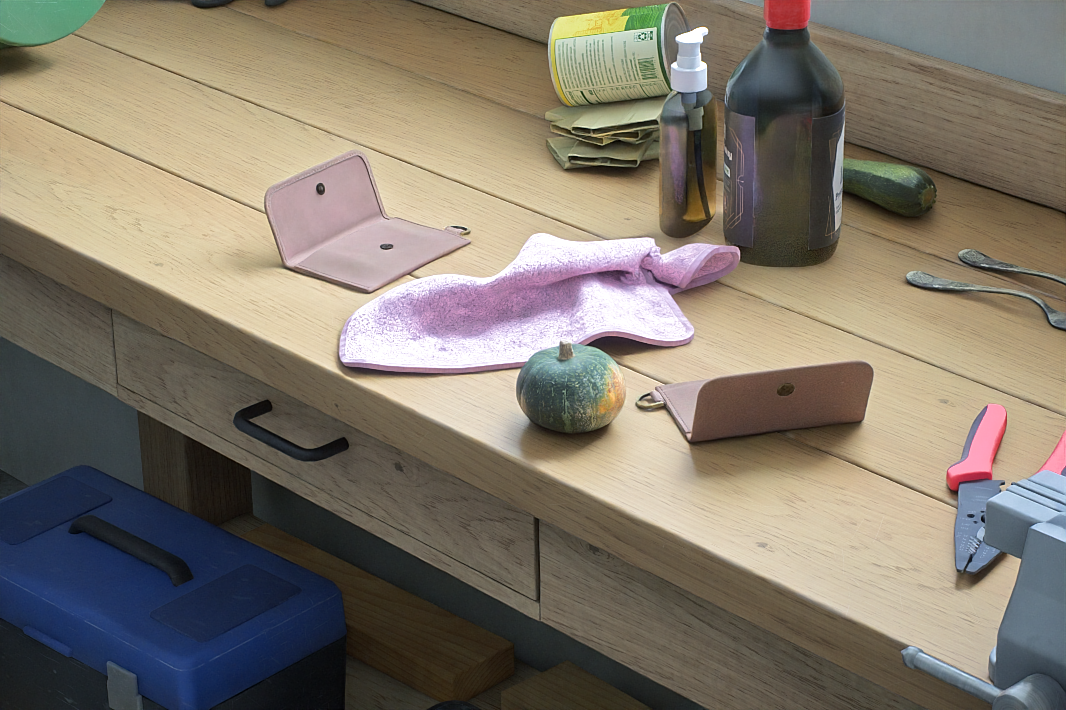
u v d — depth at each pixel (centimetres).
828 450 178.9
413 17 262.2
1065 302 199.7
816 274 204.9
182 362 214.1
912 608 160.3
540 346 192.9
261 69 249.2
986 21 218.4
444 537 195.3
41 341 229.7
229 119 237.3
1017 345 193.0
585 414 179.0
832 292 201.9
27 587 261.6
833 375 178.0
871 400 185.4
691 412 182.9
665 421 183.0
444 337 194.6
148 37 258.0
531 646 289.4
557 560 186.6
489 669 275.4
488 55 251.8
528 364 181.1
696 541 168.0
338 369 191.1
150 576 262.0
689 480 175.3
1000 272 204.7
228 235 213.6
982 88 217.0
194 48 254.9
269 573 261.8
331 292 203.3
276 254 210.0
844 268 205.9
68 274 213.2
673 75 207.6
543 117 236.9
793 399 178.8
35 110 240.1
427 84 244.8
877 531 168.8
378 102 240.7
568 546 185.2
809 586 162.8
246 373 198.9
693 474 176.0
